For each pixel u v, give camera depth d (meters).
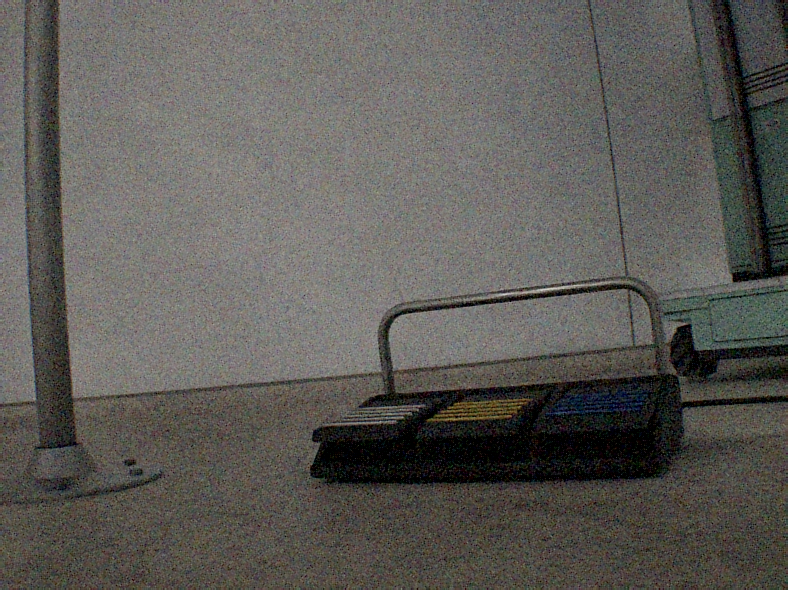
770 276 1.369
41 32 0.761
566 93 1.890
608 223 1.875
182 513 0.560
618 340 1.855
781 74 1.331
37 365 0.738
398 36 1.857
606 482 0.532
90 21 1.782
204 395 1.742
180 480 0.726
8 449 1.152
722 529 0.373
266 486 0.657
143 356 1.737
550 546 0.386
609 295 1.861
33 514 0.585
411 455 0.641
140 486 0.704
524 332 1.832
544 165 1.869
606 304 1.858
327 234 1.802
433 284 1.818
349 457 0.665
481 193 1.847
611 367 1.841
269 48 1.822
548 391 0.674
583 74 1.899
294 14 1.835
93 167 1.757
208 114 1.795
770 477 0.475
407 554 0.400
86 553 0.447
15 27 1.762
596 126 1.892
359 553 0.410
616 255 1.871
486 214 1.844
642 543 0.369
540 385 0.695
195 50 1.803
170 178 1.774
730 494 0.446
